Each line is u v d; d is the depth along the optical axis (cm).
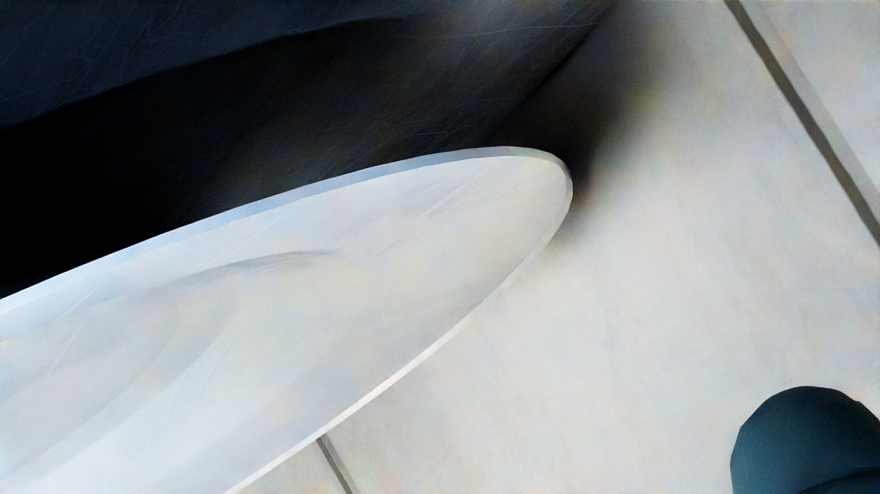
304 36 26.2
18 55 21.4
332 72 28.4
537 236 36.1
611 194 36.2
